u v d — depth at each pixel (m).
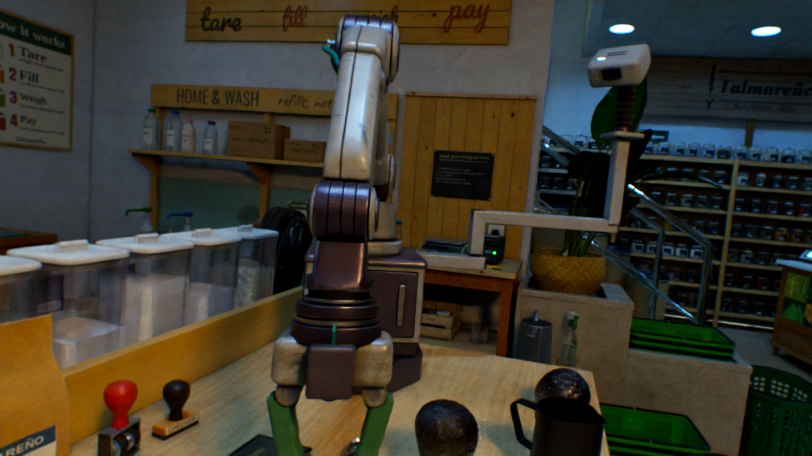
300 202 3.035
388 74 0.535
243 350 0.933
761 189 5.075
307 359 0.367
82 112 3.324
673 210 5.565
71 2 3.177
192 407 0.723
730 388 2.259
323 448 0.642
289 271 1.826
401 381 0.841
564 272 2.472
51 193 3.171
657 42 4.989
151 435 0.637
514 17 2.685
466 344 2.453
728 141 5.414
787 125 5.265
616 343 2.366
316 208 0.369
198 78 3.174
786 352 4.511
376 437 0.386
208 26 3.114
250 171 3.131
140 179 3.331
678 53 5.288
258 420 0.701
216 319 0.850
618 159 0.942
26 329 0.458
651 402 2.346
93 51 3.354
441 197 2.831
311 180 3.036
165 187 3.260
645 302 4.354
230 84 3.122
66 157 3.246
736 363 2.273
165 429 0.628
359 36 0.484
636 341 2.396
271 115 3.033
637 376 2.353
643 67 0.864
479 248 0.947
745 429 2.447
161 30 3.216
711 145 5.457
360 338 0.366
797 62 5.102
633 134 0.920
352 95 0.430
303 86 3.005
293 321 0.380
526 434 0.723
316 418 0.720
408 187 2.874
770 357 4.317
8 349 0.447
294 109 2.951
